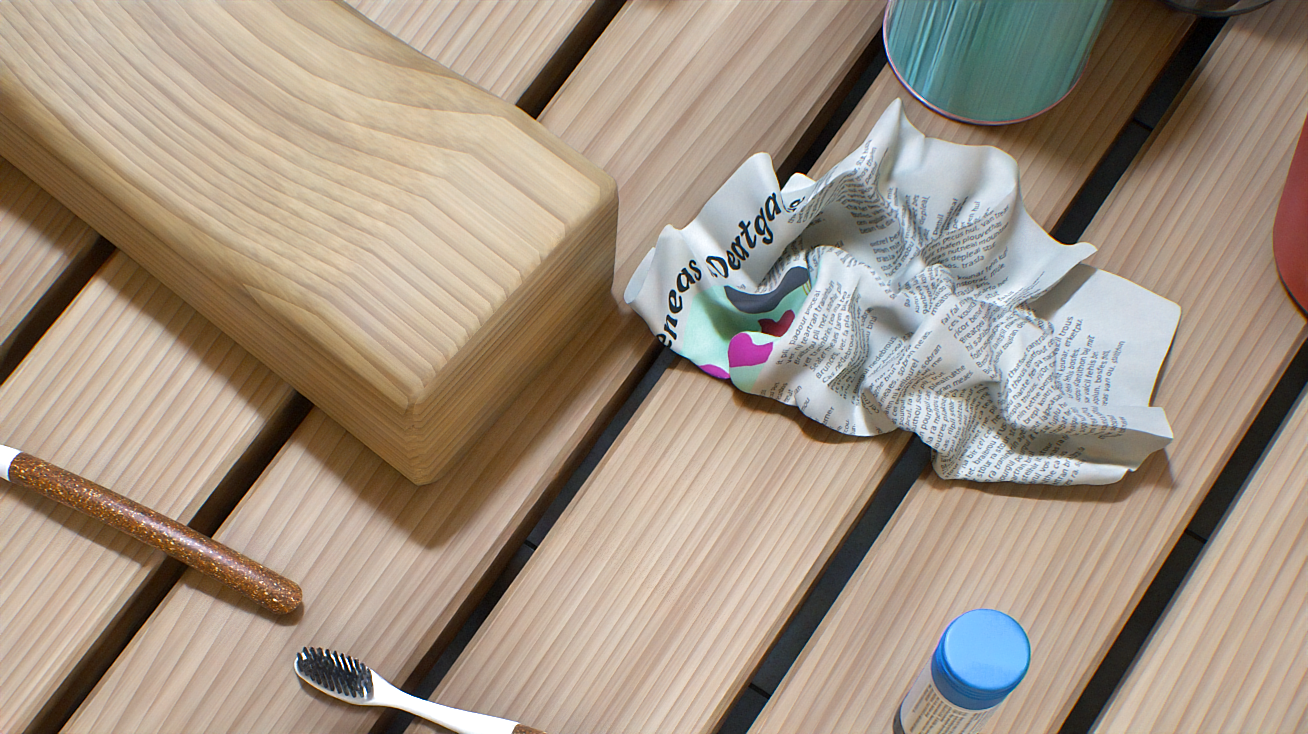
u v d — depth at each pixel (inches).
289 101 27.76
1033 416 28.10
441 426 27.30
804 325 28.18
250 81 27.90
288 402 29.71
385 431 27.41
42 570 28.57
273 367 28.84
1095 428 27.92
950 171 28.95
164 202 27.35
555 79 32.04
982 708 24.93
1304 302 29.47
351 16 28.26
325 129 27.50
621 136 30.74
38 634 28.28
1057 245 30.05
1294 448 29.14
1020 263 29.88
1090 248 29.32
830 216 29.69
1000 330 28.43
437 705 27.68
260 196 27.18
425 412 26.40
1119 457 28.72
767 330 29.36
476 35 31.29
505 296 26.27
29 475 28.29
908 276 28.83
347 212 26.79
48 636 28.27
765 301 28.70
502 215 26.57
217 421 29.28
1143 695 28.00
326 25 28.16
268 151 27.46
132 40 27.99
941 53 29.61
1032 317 28.84
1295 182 28.02
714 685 28.01
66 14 27.92
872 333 28.86
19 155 29.38
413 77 27.64
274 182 27.25
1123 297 29.62
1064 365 29.41
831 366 28.46
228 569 27.90
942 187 29.07
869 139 28.88
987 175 29.33
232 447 29.16
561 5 31.45
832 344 28.25
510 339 27.29
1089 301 29.61
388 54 27.89
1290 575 28.55
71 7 27.95
